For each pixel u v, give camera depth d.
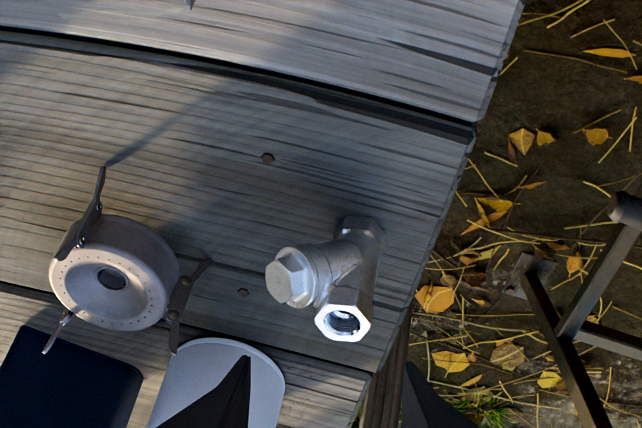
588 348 1.486
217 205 0.422
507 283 1.414
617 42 0.975
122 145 0.405
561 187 1.216
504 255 1.369
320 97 0.350
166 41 0.346
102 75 0.371
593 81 1.041
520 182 1.223
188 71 0.357
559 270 1.358
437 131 0.344
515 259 1.373
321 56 0.331
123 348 0.547
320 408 0.541
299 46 0.330
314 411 0.545
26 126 0.410
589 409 0.949
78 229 0.400
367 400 1.138
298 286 0.370
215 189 0.413
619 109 1.053
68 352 0.553
